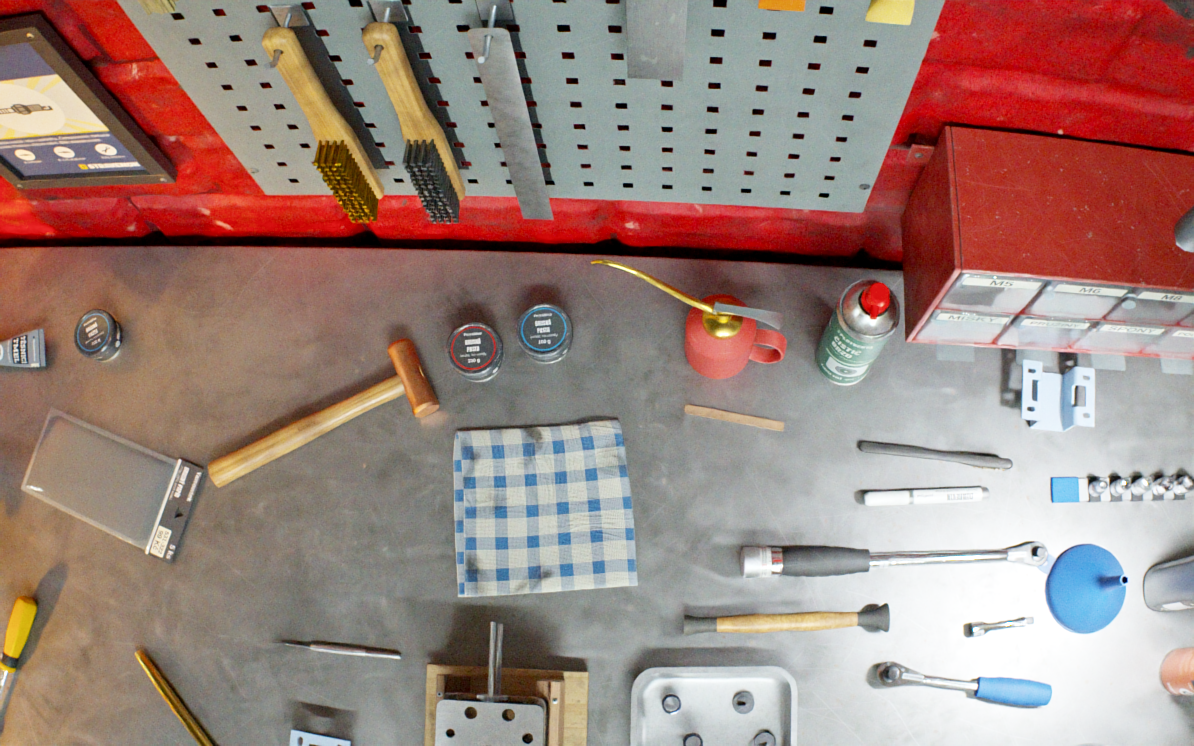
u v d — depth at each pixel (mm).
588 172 968
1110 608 999
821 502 1087
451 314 1170
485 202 1126
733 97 815
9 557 1121
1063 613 1017
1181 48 692
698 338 1059
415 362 1130
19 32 739
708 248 1196
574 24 730
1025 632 1032
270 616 1087
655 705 1038
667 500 1098
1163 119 800
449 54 778
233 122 894
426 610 1080
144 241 1271
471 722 933
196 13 720
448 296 1177
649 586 1074
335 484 1124
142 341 1187
